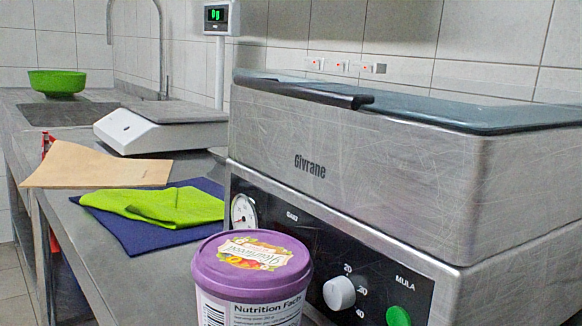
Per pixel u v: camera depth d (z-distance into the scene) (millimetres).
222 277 359
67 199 804
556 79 685
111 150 1168
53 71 2231
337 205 415
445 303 329
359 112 379
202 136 1194
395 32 924
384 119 357
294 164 463
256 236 443
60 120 1925
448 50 829
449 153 312
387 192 363
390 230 365
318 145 428
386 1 934
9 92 2134
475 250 317
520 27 720
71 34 2441
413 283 349
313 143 434
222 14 1251
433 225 330
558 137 354
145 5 2083
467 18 792
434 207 327
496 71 760
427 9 856
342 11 1042
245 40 1402
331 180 418
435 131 320
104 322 515
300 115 446
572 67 665
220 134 1226
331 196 421
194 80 1737
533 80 712
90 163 1010
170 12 1855
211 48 1593
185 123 1164
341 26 1050
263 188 517
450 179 314
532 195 353
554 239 409
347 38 1038
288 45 1224
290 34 1212
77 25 2448
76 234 667
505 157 308
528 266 387
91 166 994
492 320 370
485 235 321
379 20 955
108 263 589
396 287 364
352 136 389
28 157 1049
